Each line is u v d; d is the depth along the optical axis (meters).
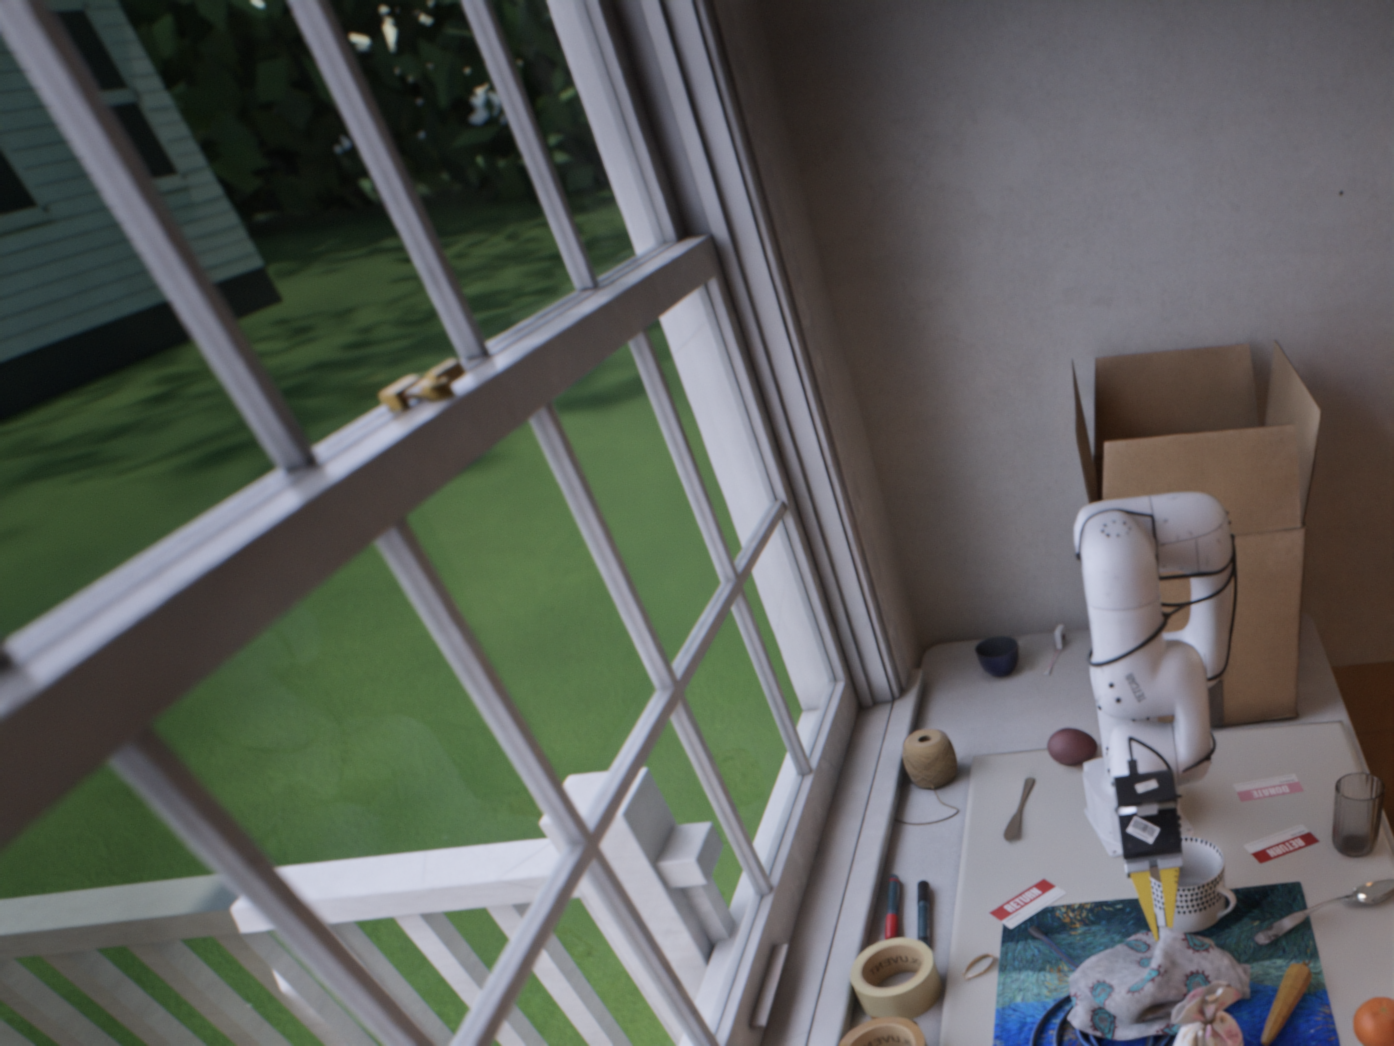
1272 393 1.588
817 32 1.296
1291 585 1.461
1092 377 1.634
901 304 1.538
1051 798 1.505
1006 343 1.588
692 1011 1.012
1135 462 1.299
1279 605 1.483
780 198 1.257
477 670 0.725
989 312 1.555
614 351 0.945
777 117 1.322
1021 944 1.282
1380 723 2.121
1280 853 1.377
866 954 1.235
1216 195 1.462
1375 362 1.644
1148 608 1.026
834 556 1.516
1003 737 1.656
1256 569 1.438
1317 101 1.387
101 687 0.443
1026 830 1.453
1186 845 1.293
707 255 1.186
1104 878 1.365
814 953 1.269
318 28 0.645
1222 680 1.565
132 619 0.460
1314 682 1.716
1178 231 1.493
